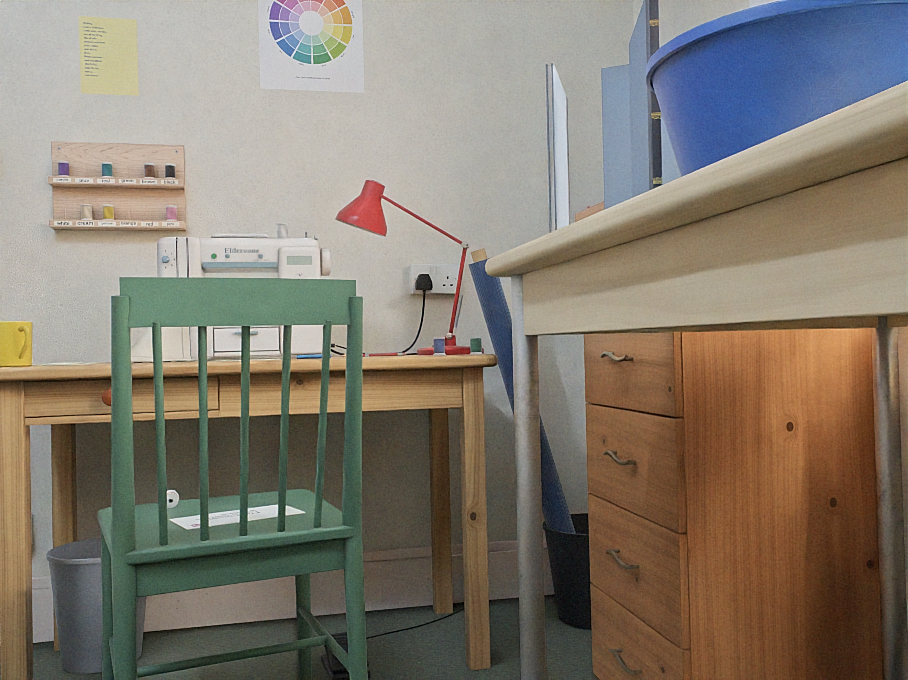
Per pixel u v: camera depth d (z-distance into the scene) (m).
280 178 2.445
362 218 2.113
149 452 2.362
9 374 1.764
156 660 2.121
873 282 0.547
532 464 1.308
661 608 1.595
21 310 2.298
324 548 1.460
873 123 0.477
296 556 1.440
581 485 2.626
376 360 1.925
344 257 2.481
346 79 2.487
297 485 2.445
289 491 1.842
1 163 2.292
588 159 2.643
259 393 1.914
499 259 1.257
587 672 1.971
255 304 1.356
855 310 0.564
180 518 1.569
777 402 1.562
